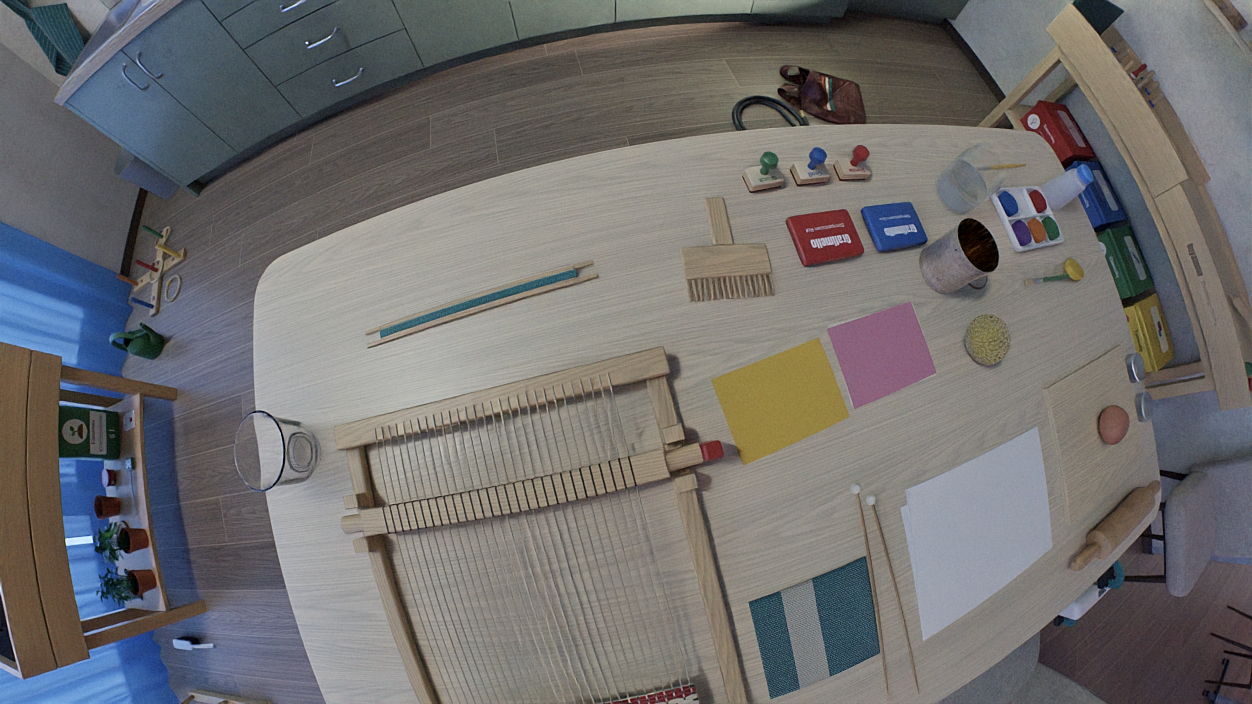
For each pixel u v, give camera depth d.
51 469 0.534
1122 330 0.527
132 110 0.783
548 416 0.446
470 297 0.498
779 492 0.466
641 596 0.440
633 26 1.518
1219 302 0.587
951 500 0.462
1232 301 0.586
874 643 0.422
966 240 0.484
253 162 1.394
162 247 1.169
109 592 0.644
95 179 1.011
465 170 1.367
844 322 0.507
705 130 1.418
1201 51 0.477
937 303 0.518
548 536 0.452
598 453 0.440
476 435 0.472
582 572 0.444
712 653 0.426
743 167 0.549
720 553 0.451
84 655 0.435
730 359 0.495
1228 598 0.980
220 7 0.699
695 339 0.499
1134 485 0.464
